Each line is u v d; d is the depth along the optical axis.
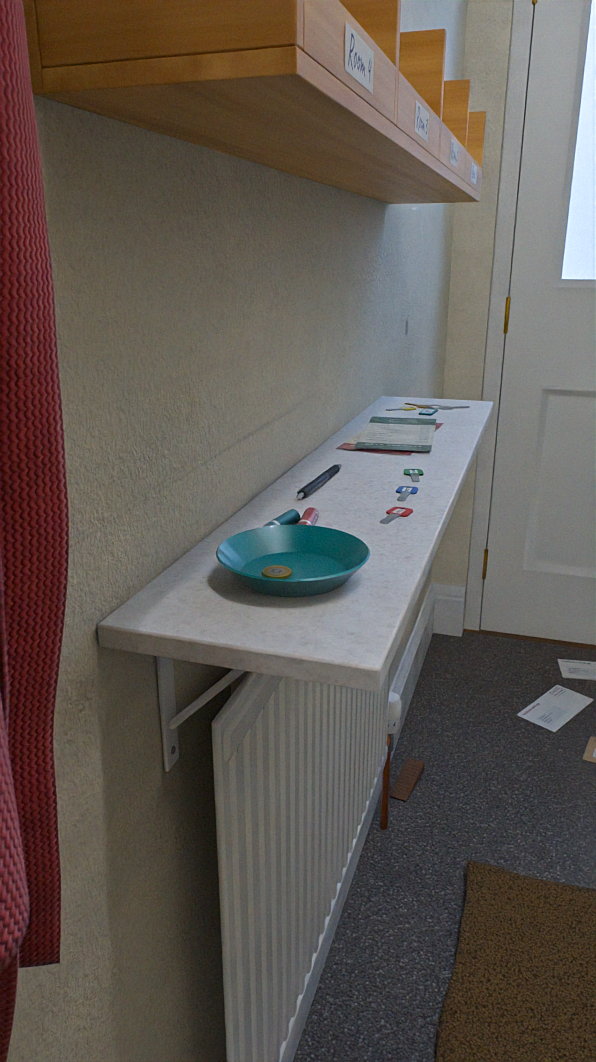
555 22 1.913
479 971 1.298
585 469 2.246
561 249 2.079
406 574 0.608
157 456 0.590
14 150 0.268
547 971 1.305
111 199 0.494
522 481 2.305
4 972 0.309
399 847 1.593
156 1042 0.705
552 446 2.256
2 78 0.255
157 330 0.570
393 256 1.368
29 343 0.295
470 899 1.443
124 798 0.596
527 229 2.082
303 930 0.973
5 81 0.257
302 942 0.977
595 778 1.801
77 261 0.466
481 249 2.101
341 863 1.175
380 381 1.371
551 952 1.341
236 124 0.505
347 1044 1.195
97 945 0.578
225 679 0.616
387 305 1.362
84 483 0.498
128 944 0.628
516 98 1.991
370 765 1.341
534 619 2.434
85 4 0.386
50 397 0.311
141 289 0.542
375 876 1.519
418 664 2.205
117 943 0.609
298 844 0.919
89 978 0.571
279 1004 0.893
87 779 0.539
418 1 1.351
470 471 2.309
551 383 2.190
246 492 0.783
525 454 2.277
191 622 0.529
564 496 2.289
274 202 0.775
